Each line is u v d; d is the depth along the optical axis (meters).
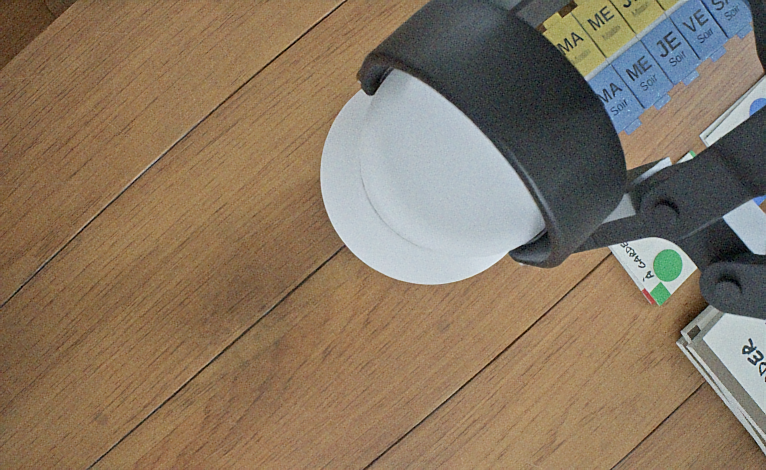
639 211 0.105
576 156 0.071
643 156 0.362
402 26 0.087
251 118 0.348
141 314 0.348
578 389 0.364
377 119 0.103
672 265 0.362
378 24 0.350
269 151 0.349
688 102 0.362
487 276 0.359
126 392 0.349
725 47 0.363
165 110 0.345
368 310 0.355
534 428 0.364
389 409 0.358
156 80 0.344
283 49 0.348
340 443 0.357
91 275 0.346
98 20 0.341
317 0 0.348
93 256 0.345
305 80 0.349
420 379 0.359
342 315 0.355
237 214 0.349
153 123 0.345
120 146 0.344
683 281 0.363
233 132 0.348
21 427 0.346
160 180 0.346
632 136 0.361
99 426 0.349
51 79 0.340
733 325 0.344
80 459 0.349
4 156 0.340
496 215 0.104
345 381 0.356
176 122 0.346
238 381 0.353
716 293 0.094
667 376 0.368
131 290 0.347
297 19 0.348
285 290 0.352
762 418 0.347
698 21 0.334
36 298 0.344
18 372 0.345
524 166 0.069
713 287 0.096
